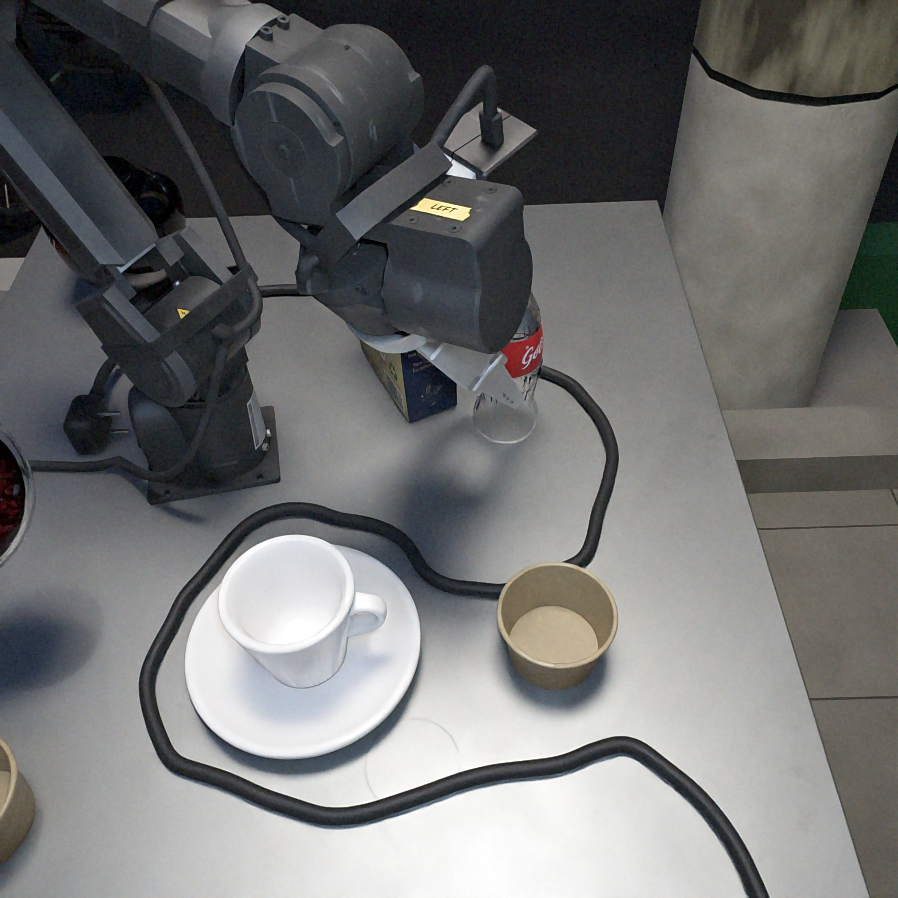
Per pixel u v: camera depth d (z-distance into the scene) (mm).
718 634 561
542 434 681
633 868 470
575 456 665
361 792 503
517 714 530
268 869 477
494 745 518
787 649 552
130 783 511
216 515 640
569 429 684
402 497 645
